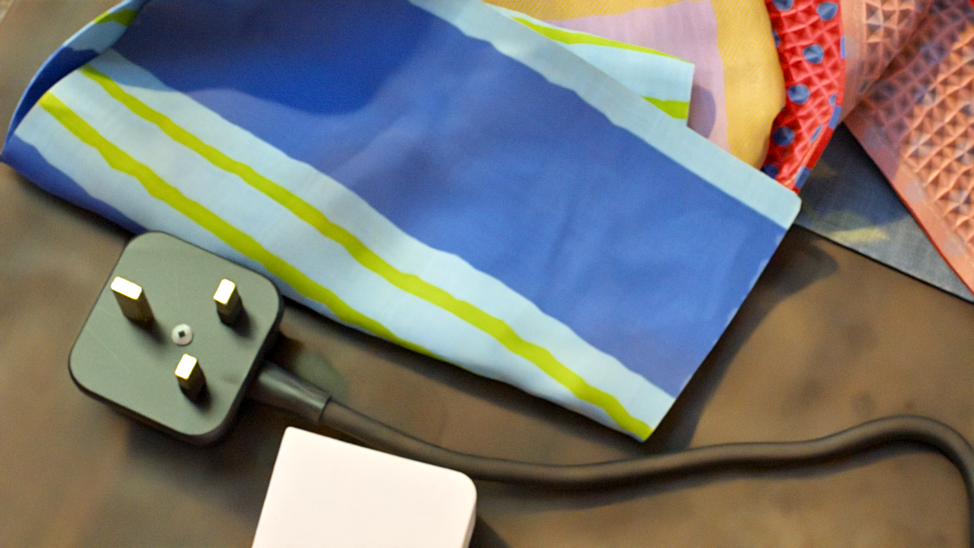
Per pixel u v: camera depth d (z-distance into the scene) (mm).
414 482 545
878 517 570
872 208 598
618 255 587
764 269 593
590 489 572
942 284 590
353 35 598
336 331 587
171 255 568
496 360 570
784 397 581
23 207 598
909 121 595
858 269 594
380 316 576
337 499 543
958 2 604
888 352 586
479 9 596
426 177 592
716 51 601
